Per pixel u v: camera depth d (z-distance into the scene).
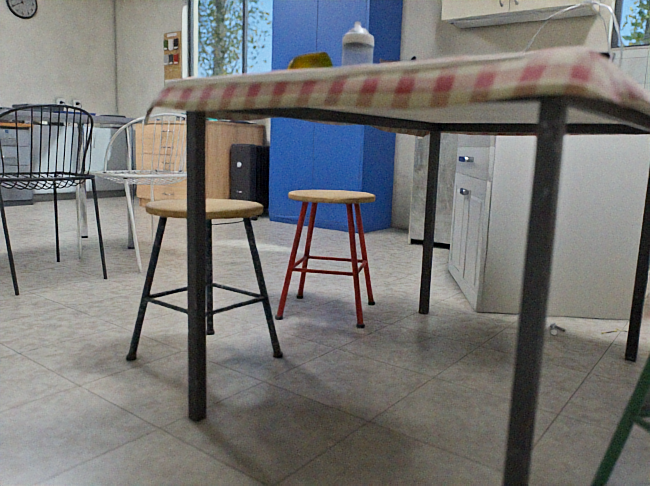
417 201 3.589
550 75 0.651
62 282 2.411
